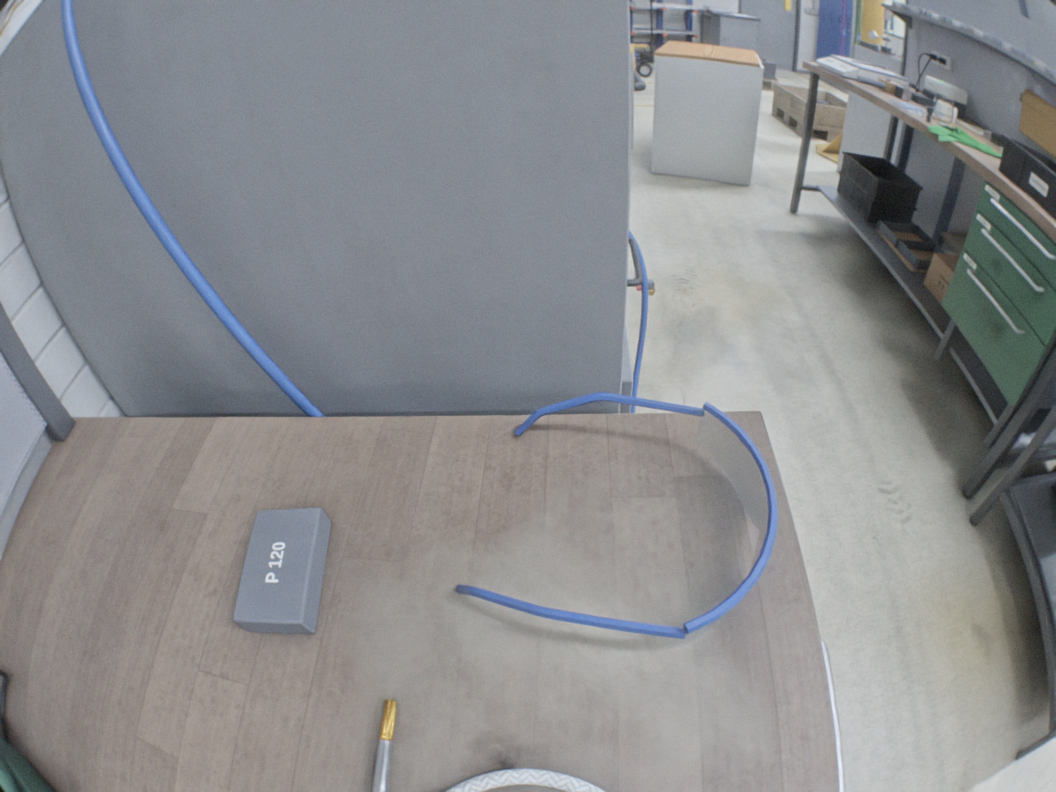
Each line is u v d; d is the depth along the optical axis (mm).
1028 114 921
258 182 312
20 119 218
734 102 2466
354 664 246
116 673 226
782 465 1378
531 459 341
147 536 307
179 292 383
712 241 2309
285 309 397
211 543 304
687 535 291
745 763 194
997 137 1171
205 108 266
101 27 191
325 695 233
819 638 235
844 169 2190
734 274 2093
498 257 357
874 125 2414
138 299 387
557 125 286
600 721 220
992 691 766
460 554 294
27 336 358
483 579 282
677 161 2858
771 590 259
